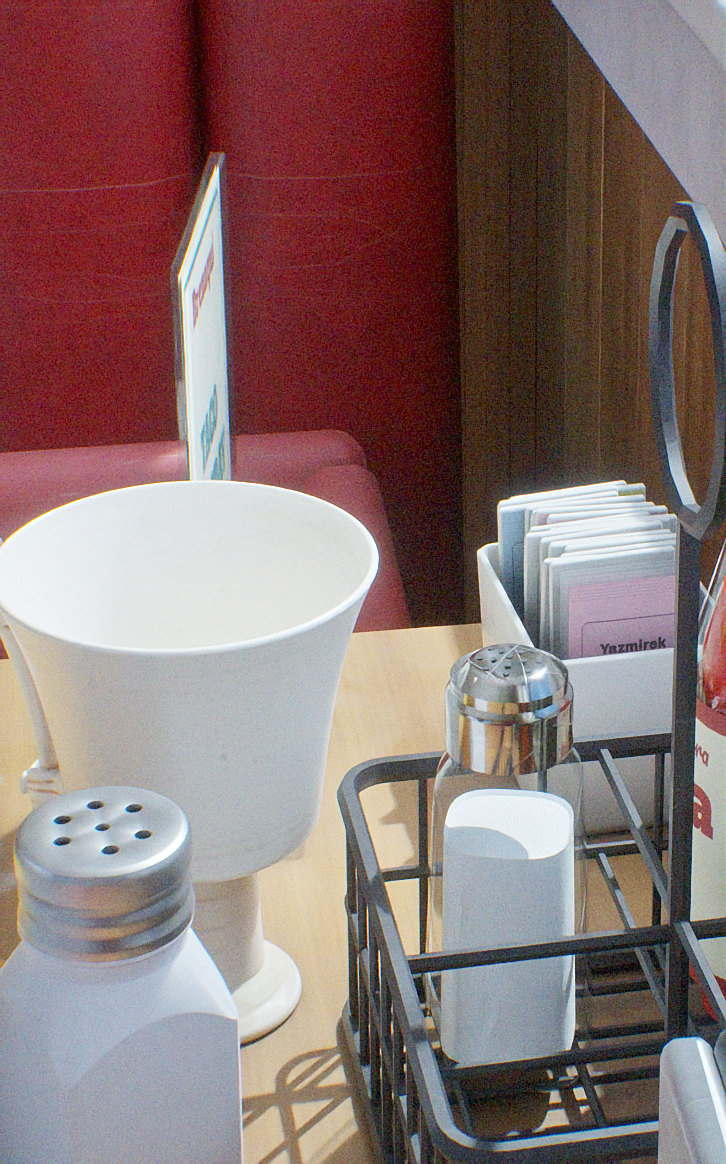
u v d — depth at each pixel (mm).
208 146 1448
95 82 1405
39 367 1436
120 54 1405
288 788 697
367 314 1461
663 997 681
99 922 597
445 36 1453
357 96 1431
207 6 1425
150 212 1429
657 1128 579
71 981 604
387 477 1487
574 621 801
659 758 736
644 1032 725
